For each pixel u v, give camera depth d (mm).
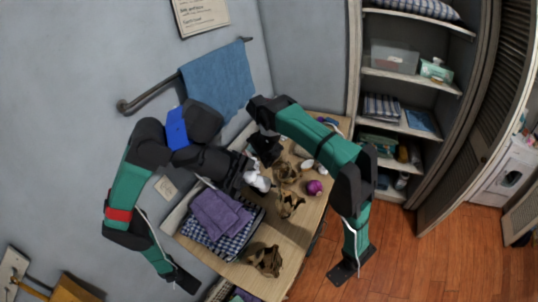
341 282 434
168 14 486
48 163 243
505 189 611
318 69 1018
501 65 284
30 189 180
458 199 659
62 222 271
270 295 453
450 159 816
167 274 425
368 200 326
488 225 724
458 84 627
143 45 452
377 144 1218
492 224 695
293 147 978
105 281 375
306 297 995
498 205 735
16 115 135
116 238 253
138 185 259
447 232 965
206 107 291
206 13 605
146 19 424
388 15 838
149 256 356
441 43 718
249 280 504
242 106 884
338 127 1038
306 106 1242
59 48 213
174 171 687
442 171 902
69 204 303
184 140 252
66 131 293
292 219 667
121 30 366
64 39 217
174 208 709
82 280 283
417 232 1083
